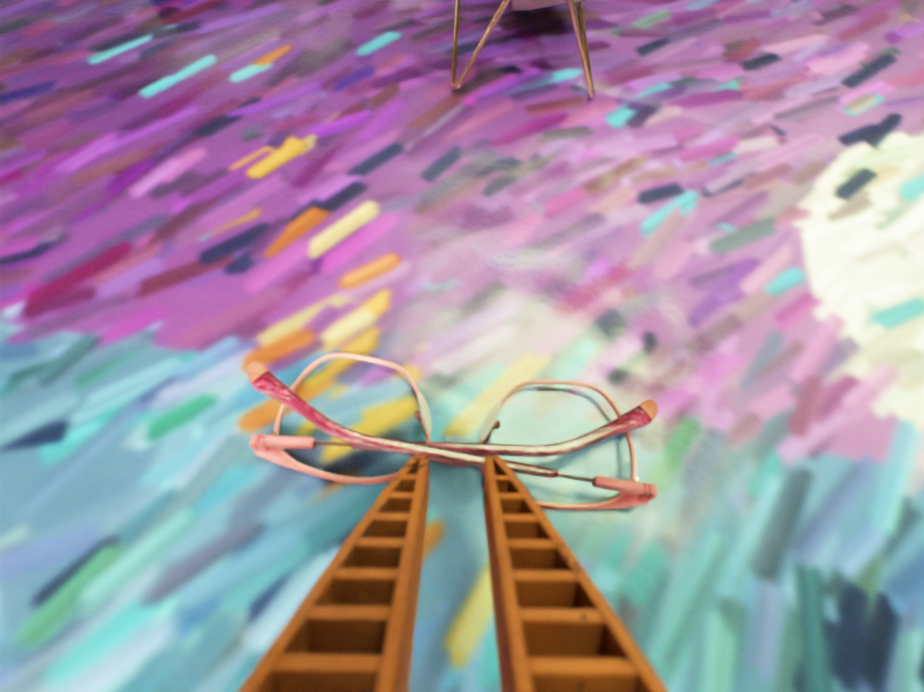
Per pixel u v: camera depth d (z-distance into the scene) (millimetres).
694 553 153
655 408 163
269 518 154
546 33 276
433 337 185
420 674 136
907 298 201
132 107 236
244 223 206
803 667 140
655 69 264
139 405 169
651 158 233
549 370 180
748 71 266
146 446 162
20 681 132
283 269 197
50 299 186
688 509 159
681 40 277
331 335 184
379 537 94
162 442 163
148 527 151
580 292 197
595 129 241
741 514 159
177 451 162
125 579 144
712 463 167
